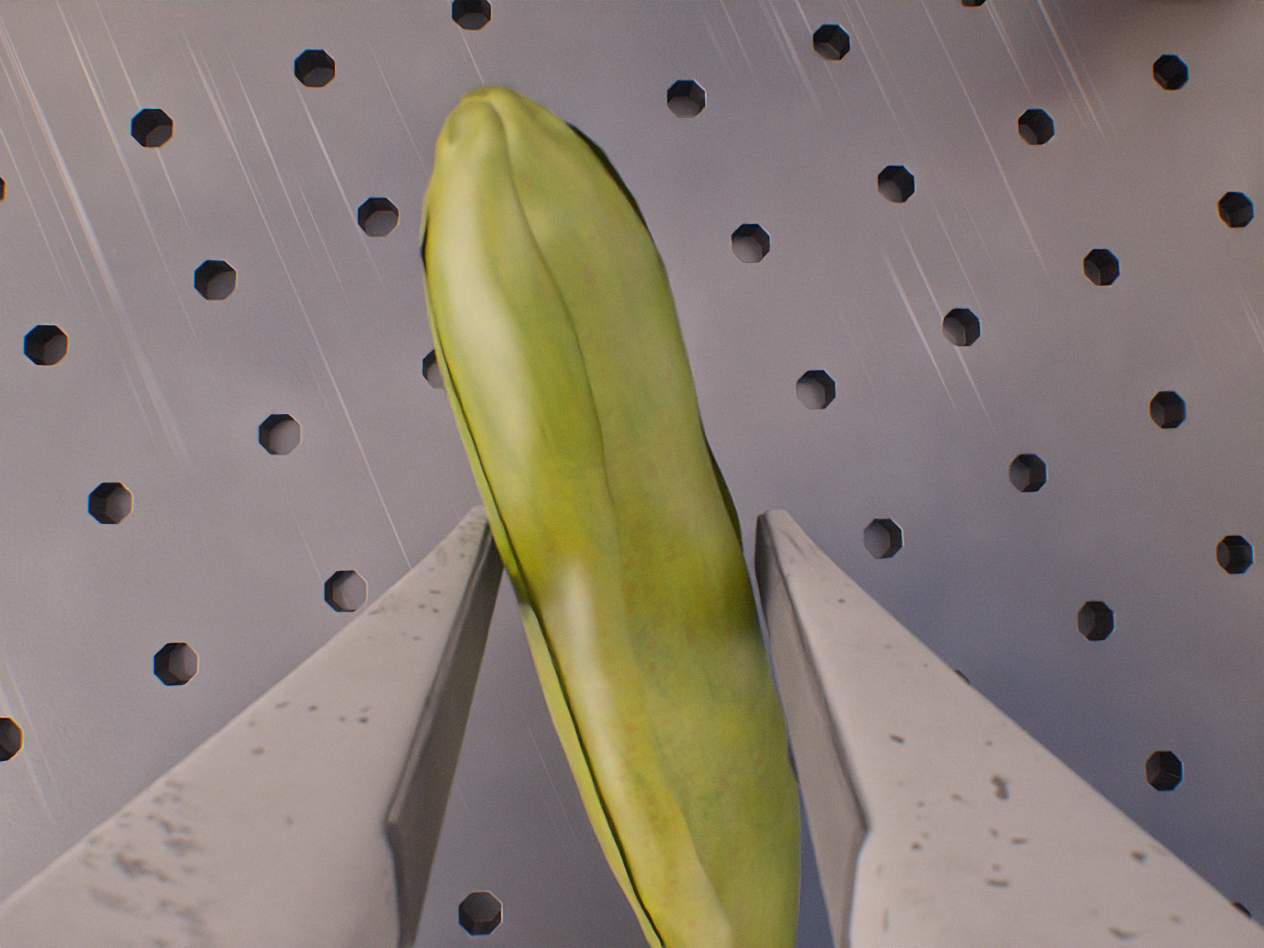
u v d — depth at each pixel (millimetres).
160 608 293
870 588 311
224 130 307
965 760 100
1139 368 325
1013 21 333
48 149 302
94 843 87
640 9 322
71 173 302
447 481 303
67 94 304
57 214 300
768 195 320
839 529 312
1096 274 340
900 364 319
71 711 288
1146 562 320
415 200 310
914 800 94
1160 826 312
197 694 291
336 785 95
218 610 294
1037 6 334
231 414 299
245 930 78
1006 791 95
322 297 305
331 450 301
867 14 328
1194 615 320
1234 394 328
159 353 299
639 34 321
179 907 80
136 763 288
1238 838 314
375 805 93
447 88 314
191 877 83
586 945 294
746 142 321
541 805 297
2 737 297
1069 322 325
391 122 312
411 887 96
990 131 328
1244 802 315
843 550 312
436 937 291
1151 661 317
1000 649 313
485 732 297
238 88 308
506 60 317
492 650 300
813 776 111
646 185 317
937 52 329
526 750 298
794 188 321
